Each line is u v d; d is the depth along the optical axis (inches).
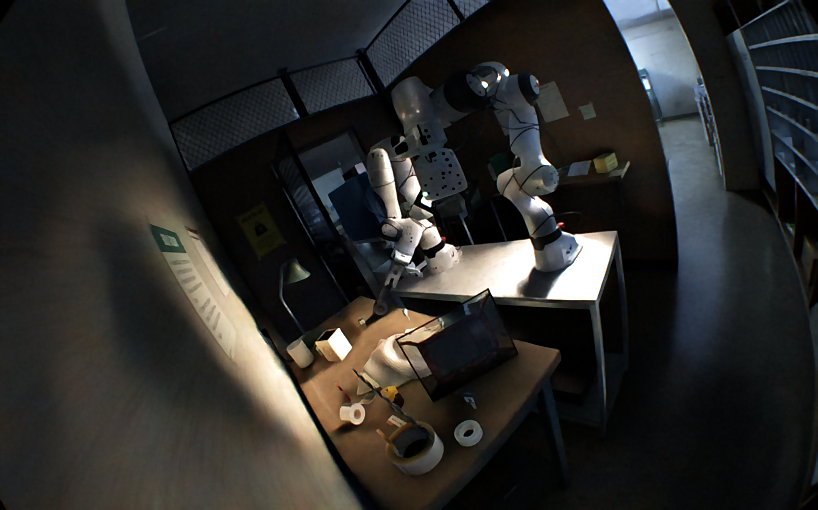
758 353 25.21
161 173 27.49
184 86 64.21
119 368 4.87
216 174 85.09
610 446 36.65
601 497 29.12
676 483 21.84
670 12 124.74
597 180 59.53
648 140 52.37
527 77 29.53
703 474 19.10
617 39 42.83
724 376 29.46
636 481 27.52
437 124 23.02
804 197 18.16
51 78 2.88
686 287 54.41
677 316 49.95
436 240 56.32
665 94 203.41
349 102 110.86
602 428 37.54
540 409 27.04
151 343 7.74
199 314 16.46
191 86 67.07
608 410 39.46
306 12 65.66
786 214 32.67
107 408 3.44
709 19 35.51
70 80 4.68
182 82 61.51
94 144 7.91
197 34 46.43
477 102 22.00
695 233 67.21
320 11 68.68
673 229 57.66
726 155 63.48
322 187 569.52
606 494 29.05
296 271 47.86
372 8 80.03
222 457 7.26
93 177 7.33
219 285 32.74
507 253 51.01
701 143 121.36
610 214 72.95
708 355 35.96
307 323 104.93
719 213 64.81
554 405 26.76
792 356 16.15
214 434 8.02
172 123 74.59
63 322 3.17
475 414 22.43
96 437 2.51
